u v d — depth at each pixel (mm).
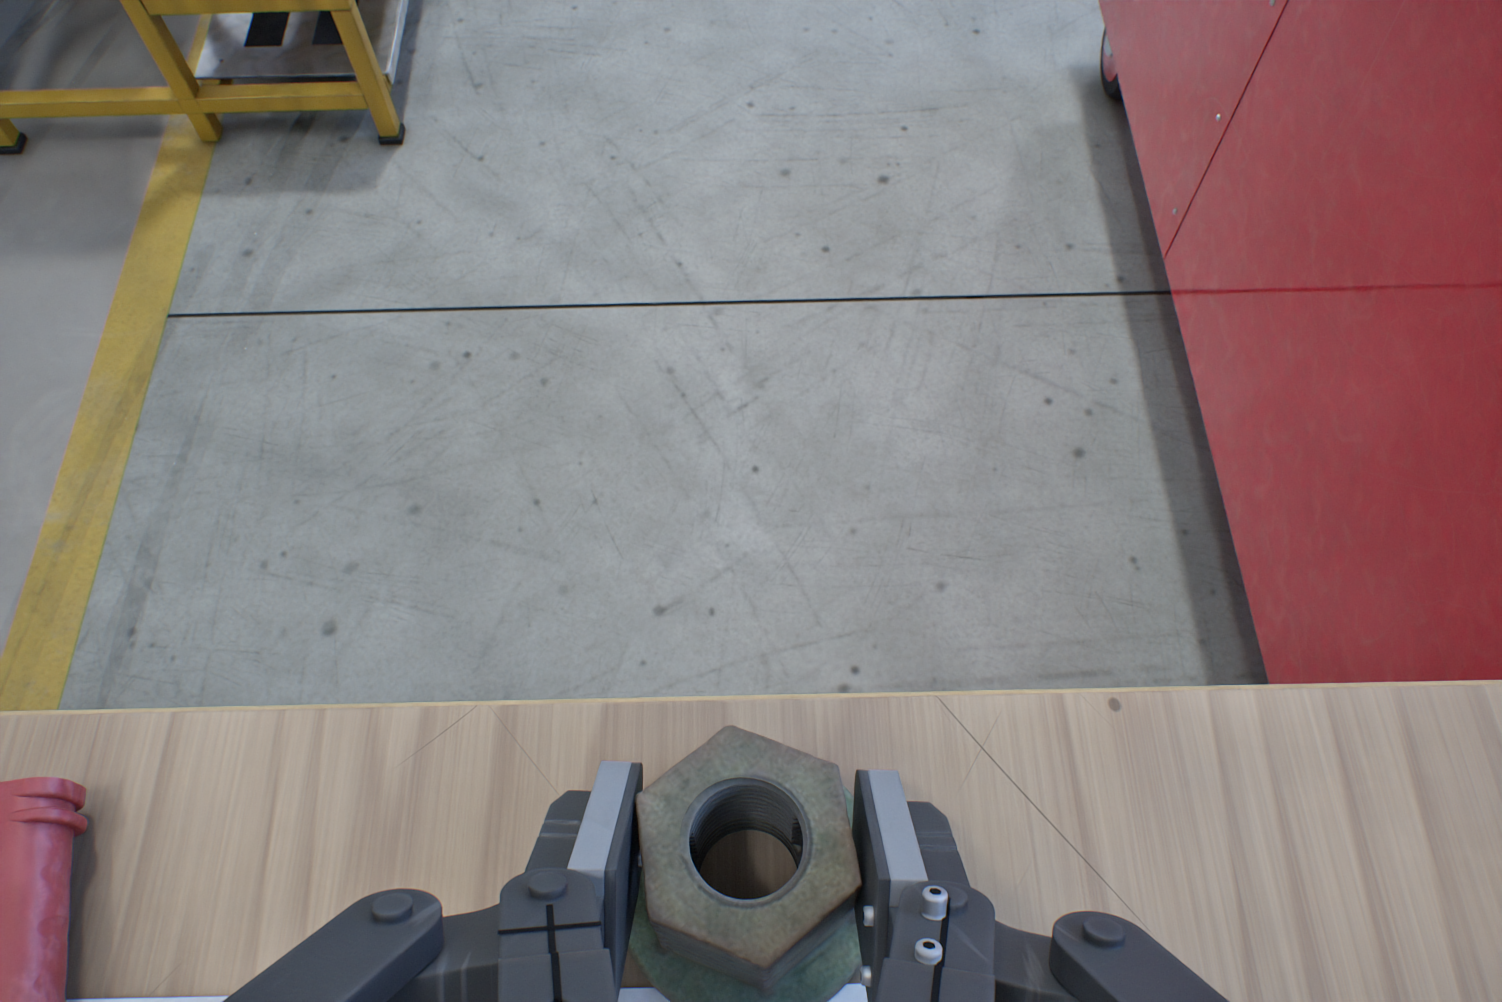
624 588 1206
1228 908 195
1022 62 1576
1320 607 883
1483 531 685
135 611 1202
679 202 1463
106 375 1347
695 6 1641
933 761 208
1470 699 212
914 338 1356
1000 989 138
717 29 1617
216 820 205
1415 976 190
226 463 1287
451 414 1314
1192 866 199
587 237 1438
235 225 1456
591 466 1278
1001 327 1361
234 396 1330
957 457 1277
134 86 1580
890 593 1199
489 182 1485
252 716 214
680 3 1645
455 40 1615
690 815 173
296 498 1264
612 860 155
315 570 1222
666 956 187
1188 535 1226
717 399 1318
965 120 1525
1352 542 834
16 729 213
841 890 166
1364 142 806
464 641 1180
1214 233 1064
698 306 1383
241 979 192
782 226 1441
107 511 1259
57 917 186
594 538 1235
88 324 1384
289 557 1229
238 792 207
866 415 1305
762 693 1149
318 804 206
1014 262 1408
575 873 149
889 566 1214
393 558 1227
